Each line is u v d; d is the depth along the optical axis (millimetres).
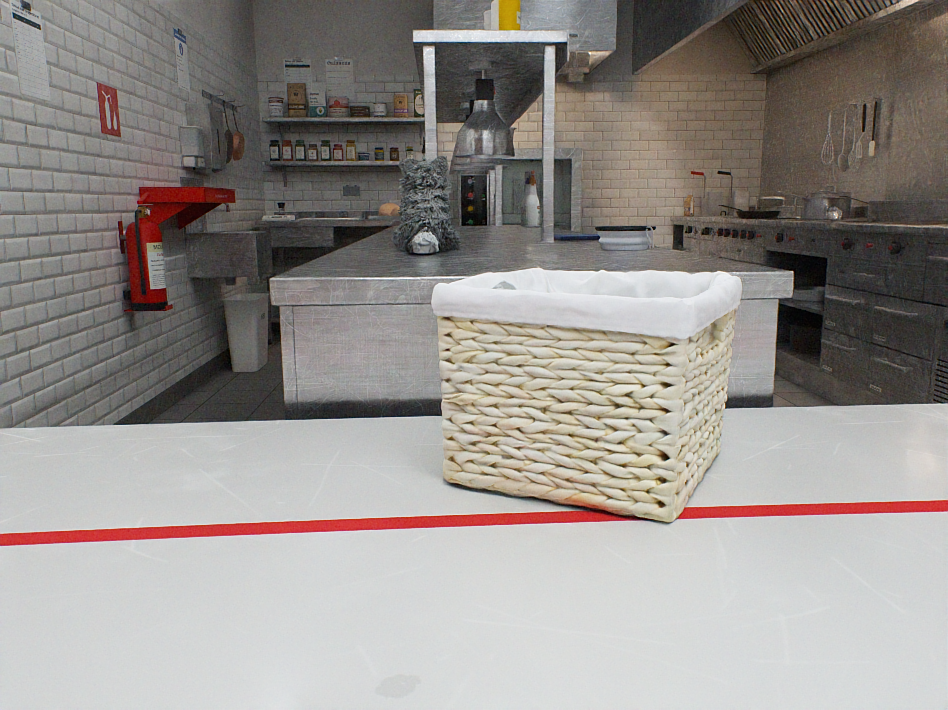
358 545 700
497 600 601
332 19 6247
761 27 5921
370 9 6248
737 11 6087
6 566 671
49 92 2949
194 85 4678
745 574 642
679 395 712
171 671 516
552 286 1001
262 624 571
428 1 6259
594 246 1928
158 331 4000
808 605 593
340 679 504
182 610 592
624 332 721
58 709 480
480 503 796
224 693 492
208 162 4561
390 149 6278
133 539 719
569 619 573
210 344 4881
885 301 3518
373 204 6506
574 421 761
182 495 828
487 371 796
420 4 6260
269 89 6313
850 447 972
